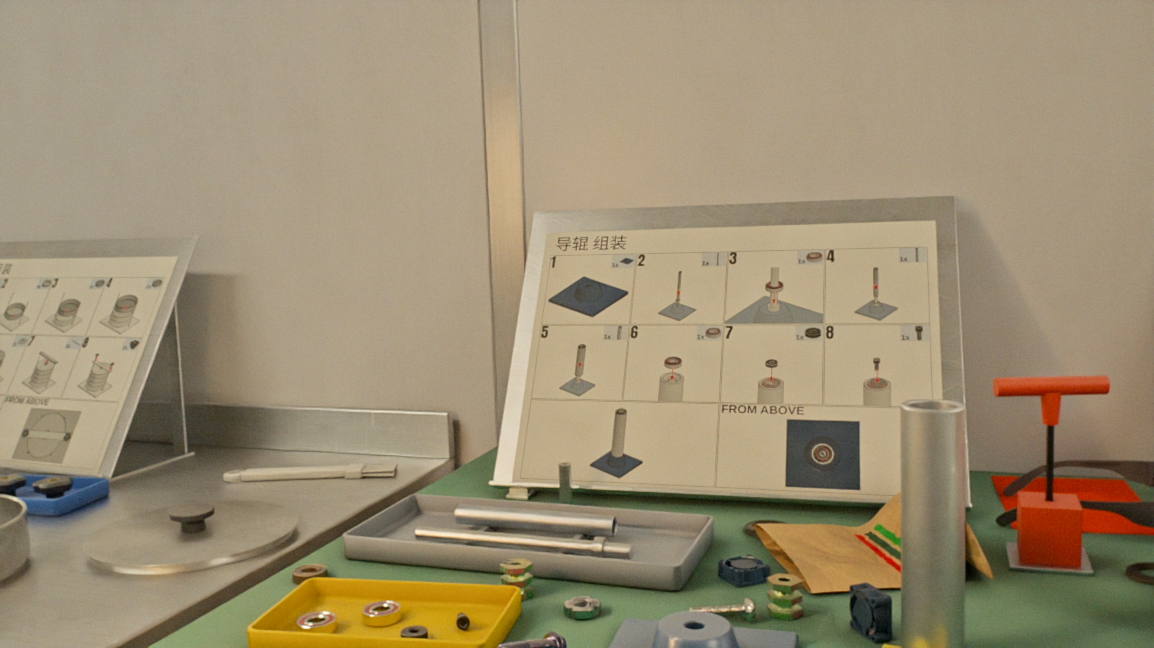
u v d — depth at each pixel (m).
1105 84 1.032
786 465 0.996
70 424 1.300
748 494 0.981
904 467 0.645
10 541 0.932
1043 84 1.052
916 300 1.035
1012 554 0.834
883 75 1.105
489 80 1.261
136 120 1.454
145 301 1.350
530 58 1.241
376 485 1.200
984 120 1.075
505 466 1.072
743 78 1.156
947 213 1.068
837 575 0.790
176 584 0.903
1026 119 1.061
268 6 1.359
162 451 1.417
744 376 1.047
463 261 1.301
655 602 0.771
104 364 1.326
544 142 1.246
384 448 1.340
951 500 0.632
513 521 0.918
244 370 1.436
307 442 1.381
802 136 1.140
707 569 0.835
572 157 1.235
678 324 1.092
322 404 1.397
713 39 1.163
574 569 0.813
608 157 1.220
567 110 1.231
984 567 0.778
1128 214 1.038
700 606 0.739
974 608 0.740
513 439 1.083
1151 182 1.027
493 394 1.306
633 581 0.797
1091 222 1.050
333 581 0.789
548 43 1.231
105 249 1.425
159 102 1.437
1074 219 1.055
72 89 1.488
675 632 0.640
